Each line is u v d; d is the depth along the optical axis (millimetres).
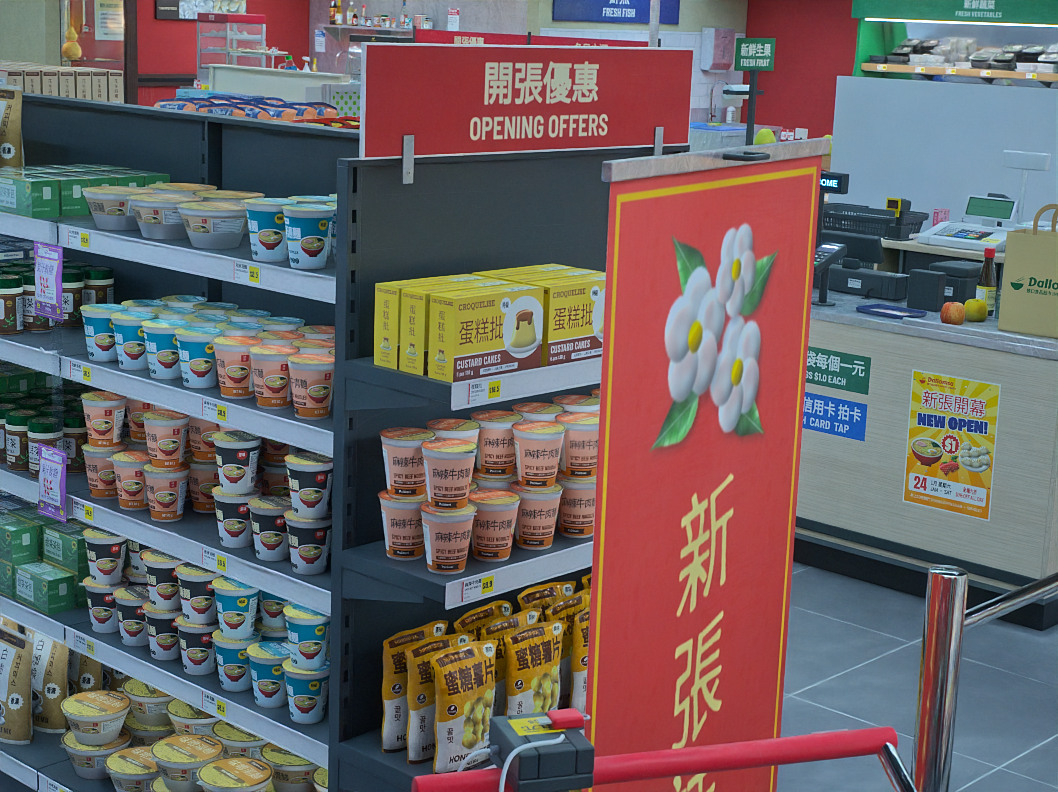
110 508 3629
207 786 3403
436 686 2965
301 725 3314
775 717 2581
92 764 3730
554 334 2989
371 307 3020
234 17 16412
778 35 14997
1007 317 5424
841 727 4570
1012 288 5401
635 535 2101
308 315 3704
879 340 5551
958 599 2484
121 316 3546
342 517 3033
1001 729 4600
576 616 3194
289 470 3223
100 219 3557
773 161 2292
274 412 3244
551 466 3061
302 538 3234
